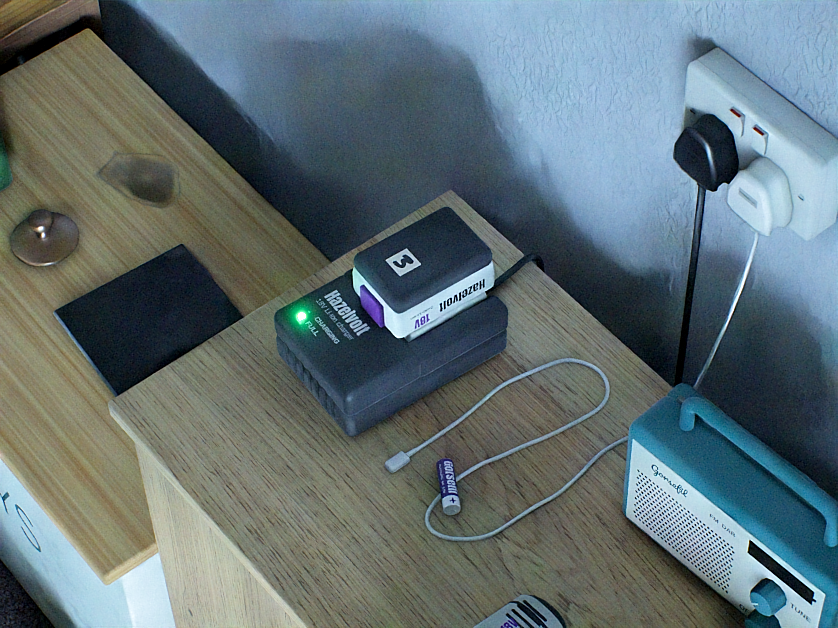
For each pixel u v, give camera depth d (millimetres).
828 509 1562
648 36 1732
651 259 1915
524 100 1955
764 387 1868
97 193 2401
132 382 2218
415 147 2191
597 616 1699
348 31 2179
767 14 1583
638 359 1863
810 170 1582
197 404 1845
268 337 1890
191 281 2304
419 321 1798
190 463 1805
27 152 2446
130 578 2122
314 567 1736
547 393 1842
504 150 2037
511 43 1920
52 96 2503
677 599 1707
